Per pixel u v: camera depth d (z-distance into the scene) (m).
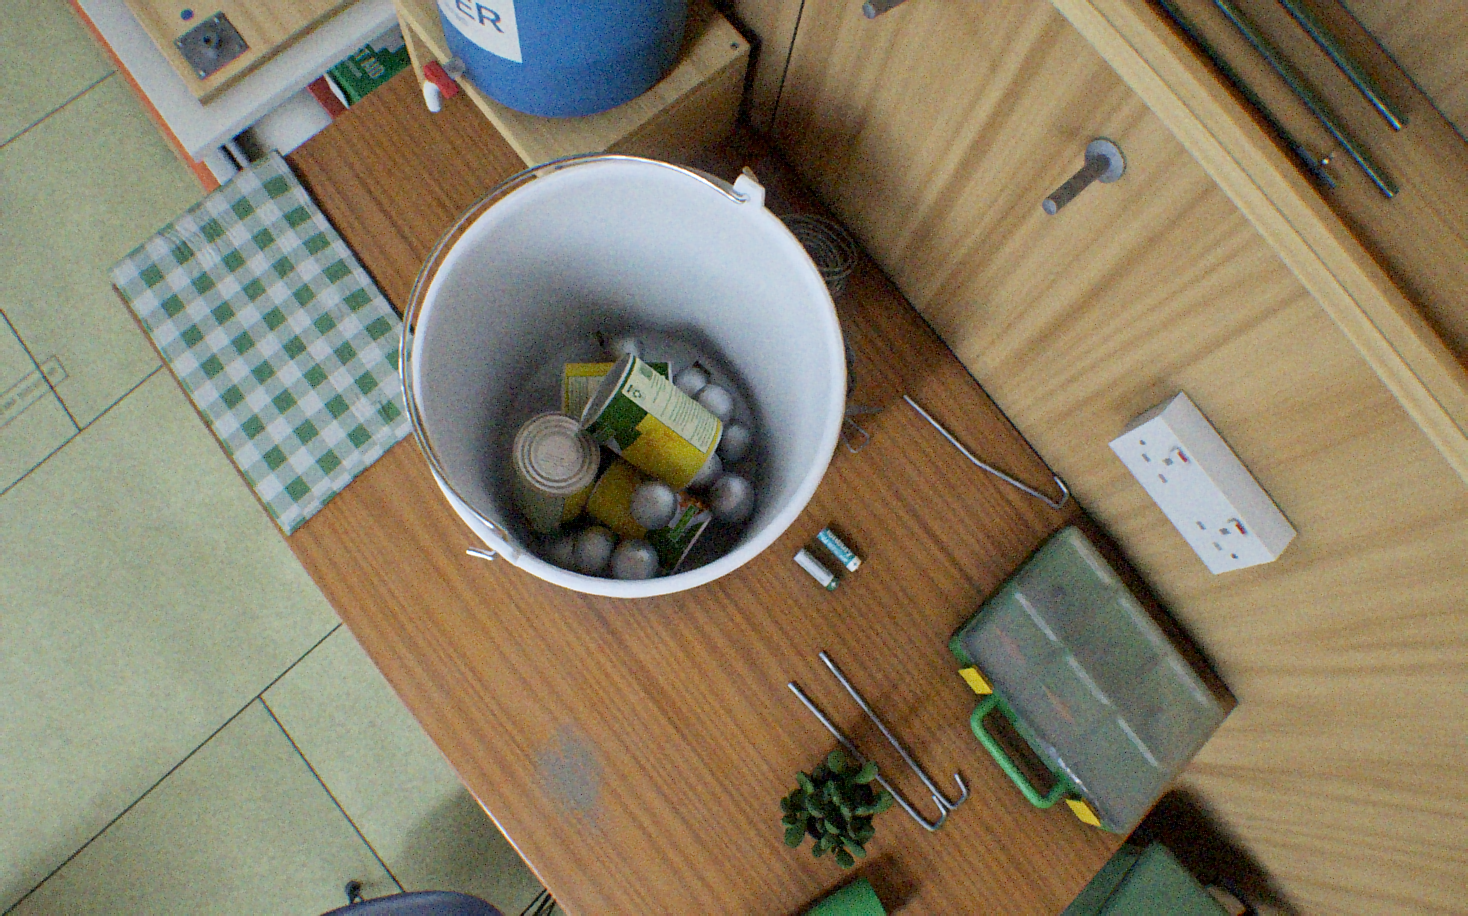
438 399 0.684
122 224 1.718
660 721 0.885
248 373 0.897
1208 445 0.724
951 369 0.995
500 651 0.880
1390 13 0.423
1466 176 0.424
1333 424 0.621
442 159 0.974
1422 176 0.420
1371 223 0.410
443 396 0.700
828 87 0.864
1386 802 0.844
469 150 0.980
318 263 0.928
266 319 0.910
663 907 0.850
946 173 0.807
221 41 0.933
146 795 1.519
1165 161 0.600
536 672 0.880
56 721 1.523
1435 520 0.594
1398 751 0.781
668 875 0.857
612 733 0.877
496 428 0.886
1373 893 0.970
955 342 0.984
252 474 0.877
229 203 0.921
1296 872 1.094
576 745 0.870
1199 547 0.789
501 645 0.881
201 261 0.908
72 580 1.574
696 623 0.908
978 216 0.811
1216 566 0.785
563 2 0.674
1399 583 0.658
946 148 0.784
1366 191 0.414
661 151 0.927
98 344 1.665
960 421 0.984
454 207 0.964
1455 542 0.591
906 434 0.974
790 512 0.649
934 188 0.836
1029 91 0.661
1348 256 0.388
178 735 1.546
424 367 0.643
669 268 0.830
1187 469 0.736
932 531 0.956
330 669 1.604
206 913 1.493
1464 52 0.407
